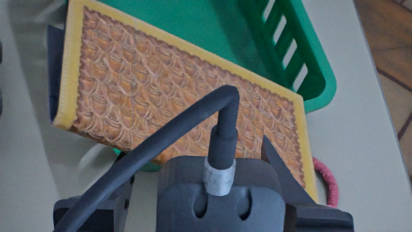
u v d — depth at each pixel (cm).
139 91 42.4
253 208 29.8
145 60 43.9
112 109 40.5
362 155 69.8
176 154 41.7
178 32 72.3
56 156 68.9
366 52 72.7
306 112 61.7
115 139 39.9
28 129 69.6
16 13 72.8
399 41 175.1
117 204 39.2
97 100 40.2
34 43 72.0
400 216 68.4
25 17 72.7
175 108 43.4
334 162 69.6
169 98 43.5
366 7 177.3
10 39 72.0
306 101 61.8
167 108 43.0
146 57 44.2
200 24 72.6
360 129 70.5
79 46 41.4
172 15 72.8
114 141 40.0
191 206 29.6
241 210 30.0
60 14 72.9
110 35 43.3
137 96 42.1
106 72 41.7
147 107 42.1
